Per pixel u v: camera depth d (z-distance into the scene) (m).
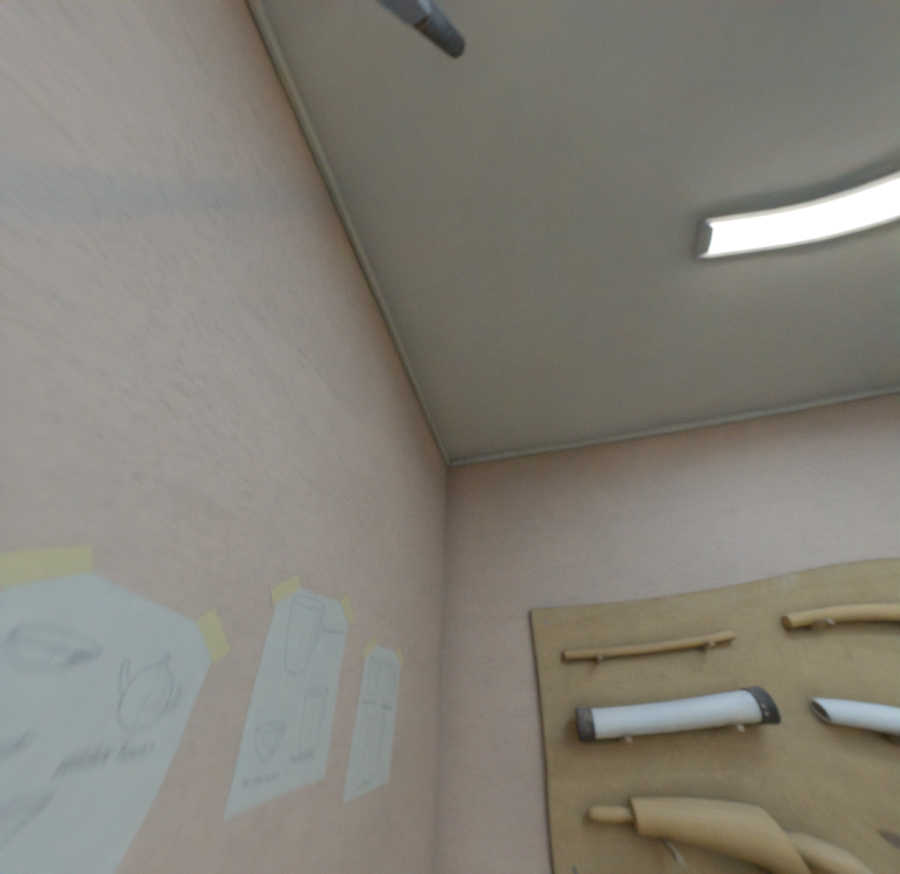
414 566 0.670
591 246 0.598
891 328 0.617
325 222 0.502
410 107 0.437
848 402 0.784
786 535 0.635
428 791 0.500
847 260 0.516
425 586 0.719
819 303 0.596
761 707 0.399
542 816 0.453
